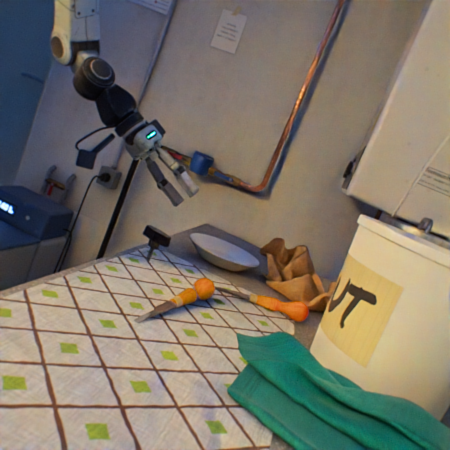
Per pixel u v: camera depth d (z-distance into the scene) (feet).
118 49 6.109
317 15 5.548
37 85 6.895
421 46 3.586
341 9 5.486
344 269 1.914
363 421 1.468
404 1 5.334
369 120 5.514
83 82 2.044
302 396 1.516
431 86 3.593
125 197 6.053
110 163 6.256
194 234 2.955
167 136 6.058
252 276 2.873
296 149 5.720
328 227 5.710
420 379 1.650
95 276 1.865
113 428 1.064
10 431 0.934
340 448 1.370
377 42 5.429
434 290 1.593
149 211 6.190
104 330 1.478
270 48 5.694
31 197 5.941
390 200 3.721
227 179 5.604
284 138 5.516
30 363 1.167
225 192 5.951
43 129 6.428
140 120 2.129
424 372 1.644
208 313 1.979
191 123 5.976
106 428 1.055
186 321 1.806
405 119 3.651
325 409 1.486
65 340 1.332
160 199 6.144
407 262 1.635
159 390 1.284
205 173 5.721
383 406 1.507
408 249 1.628
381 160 3.712
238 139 5.863
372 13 5.417
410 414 1.491
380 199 3.736
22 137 7.014
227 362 1.614
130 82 6.109
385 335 1.669
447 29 3.539
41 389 1.091
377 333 1.683
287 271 2.859
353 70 5.509
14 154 7.064
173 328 1.698
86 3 1.932
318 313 2.682
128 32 6.062
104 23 6.123
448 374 1.662
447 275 1.576
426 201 3.664
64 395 1.104
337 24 5.508
